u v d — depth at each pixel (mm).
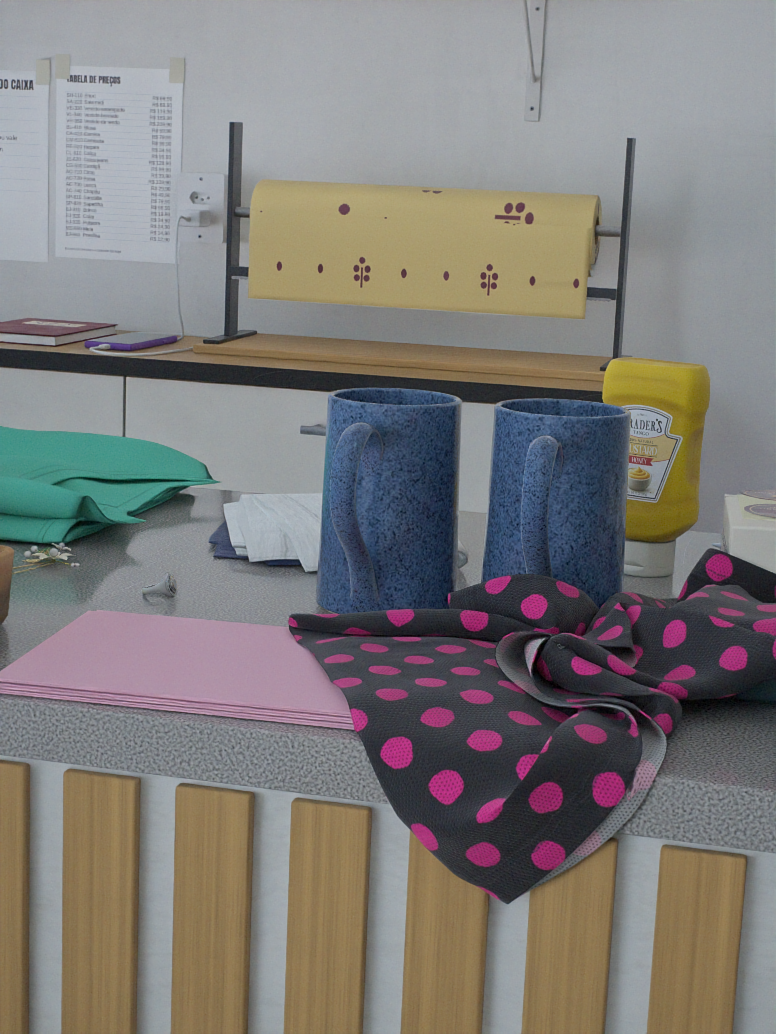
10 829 947
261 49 2826
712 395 2756
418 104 2783
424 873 896
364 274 2665
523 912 895
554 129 2741
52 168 2943
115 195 2925
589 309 2777
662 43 2681
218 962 932
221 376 2567
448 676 952
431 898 897
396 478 1099
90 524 1318
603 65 2707
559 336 2795
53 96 2921
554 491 1081
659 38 2681
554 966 888
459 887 892
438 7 2750
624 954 887
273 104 2837
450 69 2762
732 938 864
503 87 2748
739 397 2746
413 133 2793
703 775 864
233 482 2604
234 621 1106
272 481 2590
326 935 914
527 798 854
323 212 2668
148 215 2917
